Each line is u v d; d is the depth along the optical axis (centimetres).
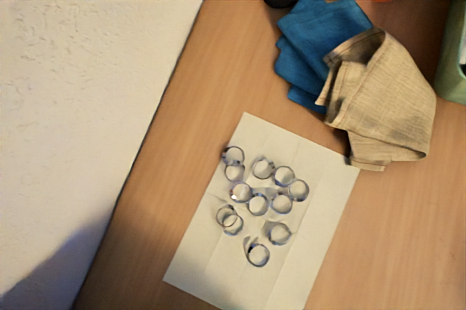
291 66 40.6
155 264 37.3
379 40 39.2
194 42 42.2
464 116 40.6
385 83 37.9
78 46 23.0
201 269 37.2
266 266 37.3
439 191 39.0
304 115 40.5
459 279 37.2
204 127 40.2
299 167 39.3
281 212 38.4
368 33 39.2
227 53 41.9
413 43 42.3
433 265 37.5
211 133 40.1
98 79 26.7
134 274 37.1
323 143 39.9
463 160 39.7
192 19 42.6
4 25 16.9
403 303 36.8
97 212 35.1
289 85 41.2
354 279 37.2
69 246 31.7
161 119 40.3
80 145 27.5
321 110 40.3
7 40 17.4
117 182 37.4
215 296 36.7
